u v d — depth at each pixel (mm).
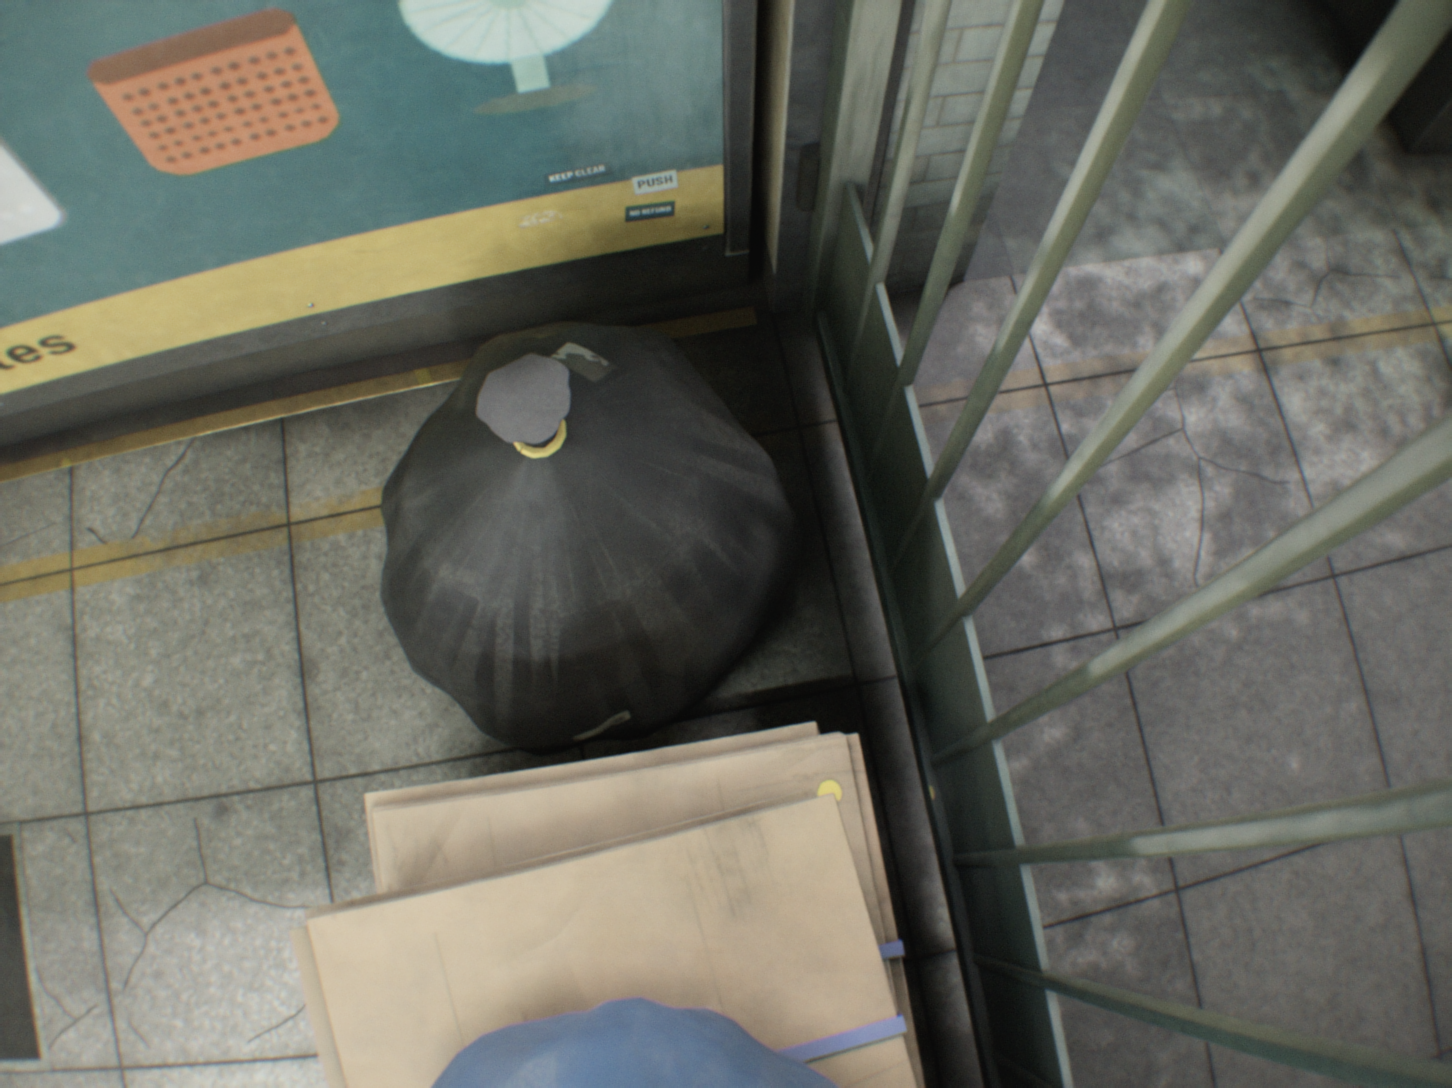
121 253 1004
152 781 1191
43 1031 1099
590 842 923
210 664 1232
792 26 869
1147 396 485
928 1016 1122
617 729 1112
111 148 859
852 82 876
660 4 864
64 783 1188
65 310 1065
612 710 1042
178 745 1204
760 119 1139
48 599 1253
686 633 962
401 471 961
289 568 1265
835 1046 709
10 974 1117
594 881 744
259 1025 1114
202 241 1024
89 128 827
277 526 1280
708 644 977
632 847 750
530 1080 497
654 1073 496
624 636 938
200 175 930
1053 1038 806
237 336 1213
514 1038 583
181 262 1047
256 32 785
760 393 1325
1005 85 575
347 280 1156
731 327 1348
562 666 941
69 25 714
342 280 1154
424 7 809
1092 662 608
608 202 1127
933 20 661
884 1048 710
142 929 1141
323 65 842
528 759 1203
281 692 1223
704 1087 501
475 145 992
